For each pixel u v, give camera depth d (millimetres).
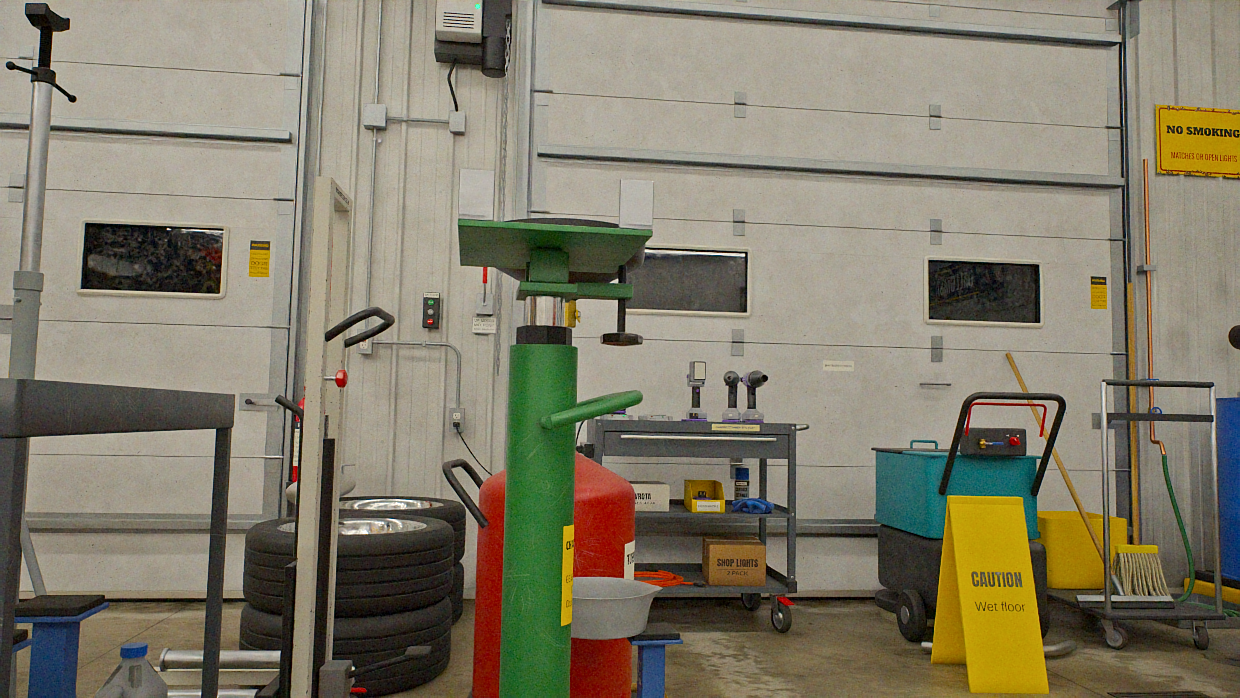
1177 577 4582
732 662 3153
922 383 4386
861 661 3203
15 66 2330
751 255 4351
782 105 4442
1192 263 4726
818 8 4503
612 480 2166
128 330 3994
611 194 4304
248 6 4162
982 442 3366
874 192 4465
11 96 4008
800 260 4393
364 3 4298
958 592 3140
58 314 3964
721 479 4264
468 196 1235
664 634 1830
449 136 4289
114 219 4011
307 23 4159
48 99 2438
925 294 4443
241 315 4057
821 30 4496
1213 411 3514
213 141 4095
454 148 4300
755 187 4393
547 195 4267
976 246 4508
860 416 4369
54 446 3922
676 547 4214
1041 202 4568
